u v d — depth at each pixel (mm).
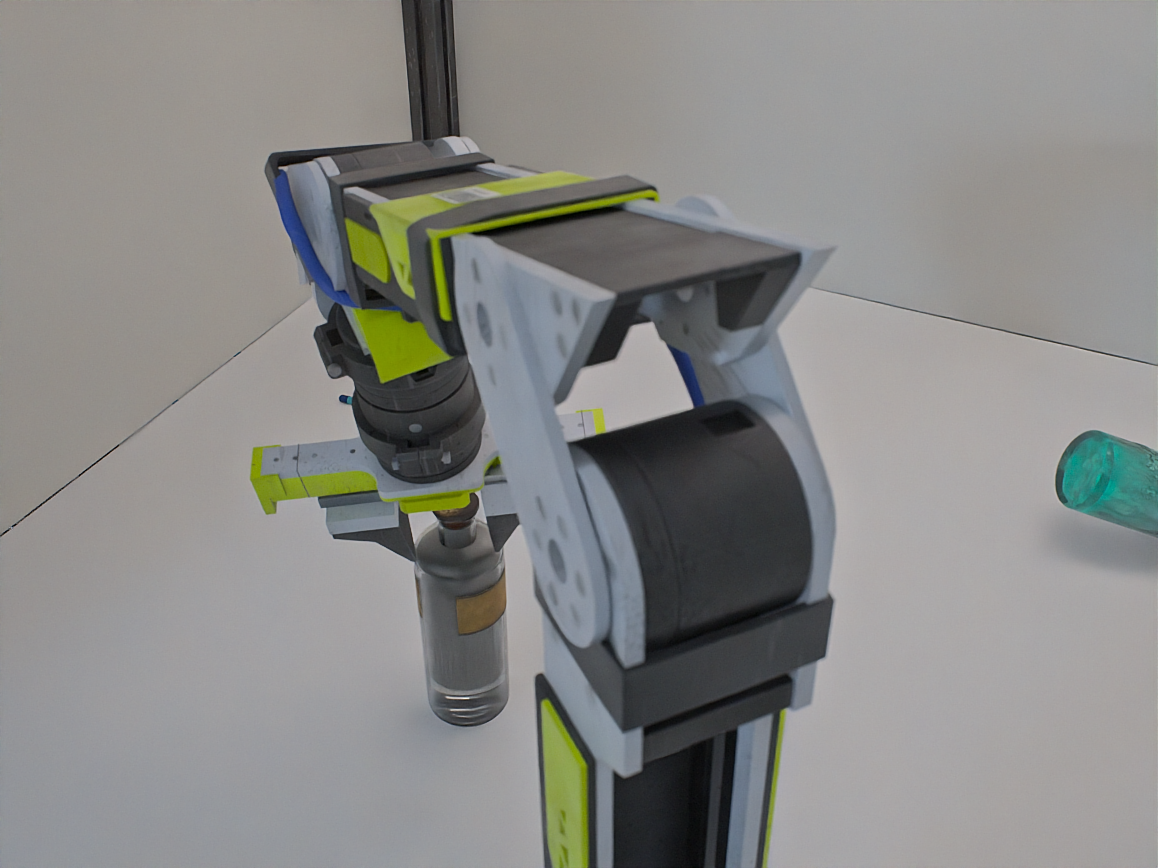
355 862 670
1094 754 739
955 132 1068
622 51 1164
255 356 1099
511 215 324
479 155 461
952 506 935
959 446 1000
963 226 1114
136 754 729
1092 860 678
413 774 720
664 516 266
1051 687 783
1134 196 1031
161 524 904
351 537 626
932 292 1165
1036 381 1083
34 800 701
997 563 881
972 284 1142
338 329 518
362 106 1183
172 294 997
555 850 363
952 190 1099
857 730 752
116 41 867
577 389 1062
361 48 1155
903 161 1104
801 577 284
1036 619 834
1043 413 1041
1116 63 978
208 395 1046
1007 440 1008
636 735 288
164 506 922
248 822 690
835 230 1173
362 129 1194
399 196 411
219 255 1040
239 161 1031
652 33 1140
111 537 891
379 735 743
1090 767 731
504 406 294
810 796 711
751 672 293
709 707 300
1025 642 816
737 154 1173
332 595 844
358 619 825
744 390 308
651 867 410
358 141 1193
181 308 1012
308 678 781
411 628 819
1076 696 777
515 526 640
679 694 285
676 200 1232
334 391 1054
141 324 972
